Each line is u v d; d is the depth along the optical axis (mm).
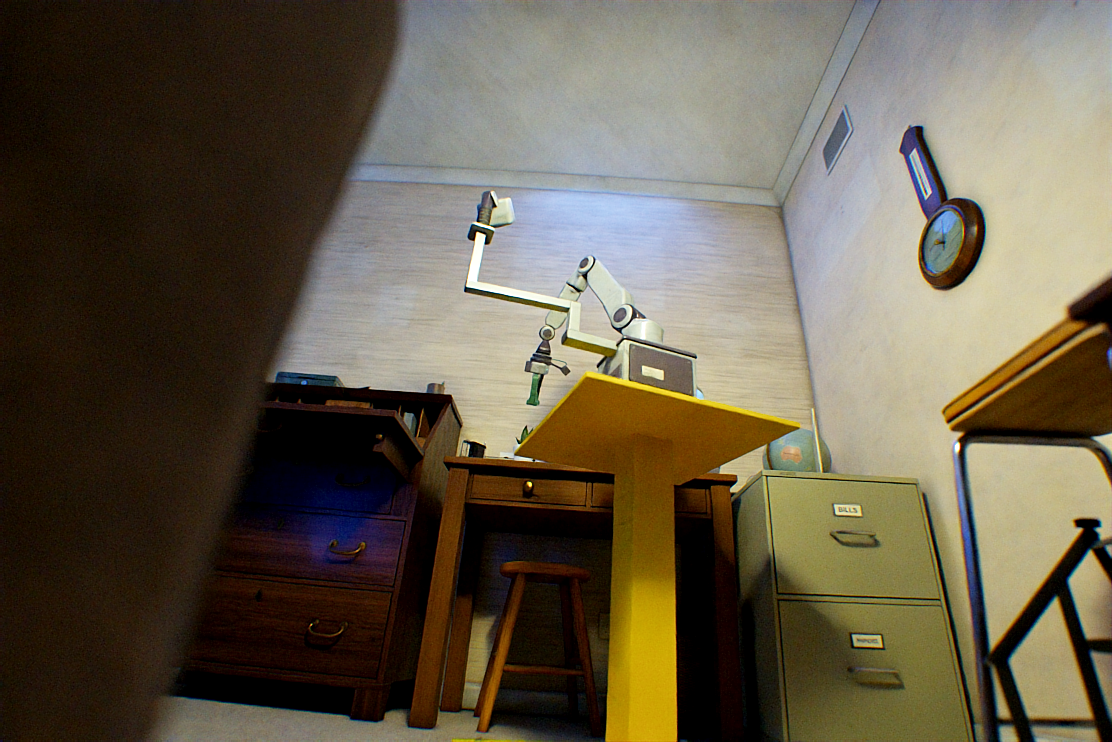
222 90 154
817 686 1245
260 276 183
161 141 132
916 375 1601
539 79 2351
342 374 2313
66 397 111
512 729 1408
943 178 1514
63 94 105
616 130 2568
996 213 1301
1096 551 798
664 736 949
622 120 2516
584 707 1747
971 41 1408
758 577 1452
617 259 2647
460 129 2611
